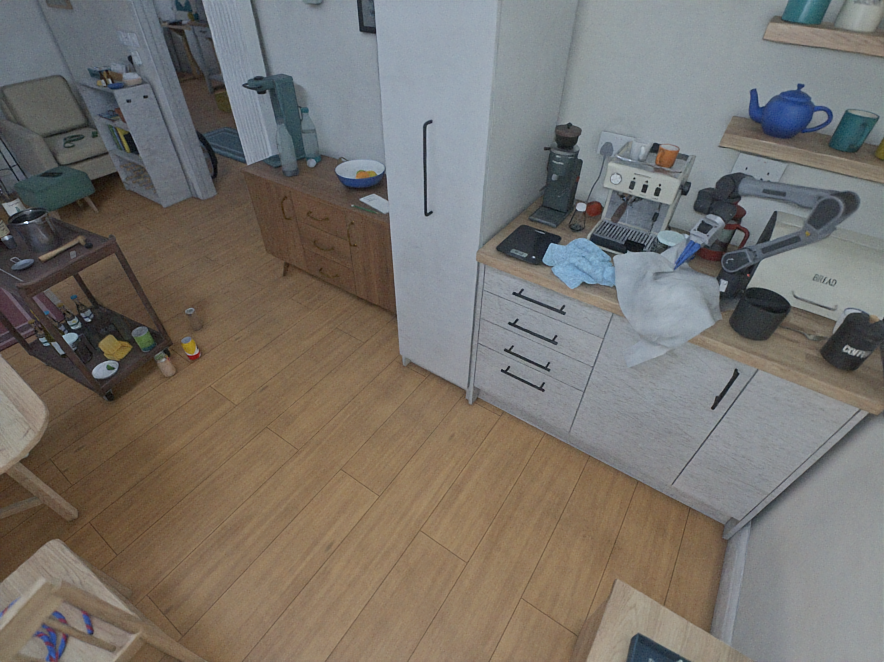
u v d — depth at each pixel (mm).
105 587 1126
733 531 1648
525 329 1617
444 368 2122
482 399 2200
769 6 1205
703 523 1745
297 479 1858
